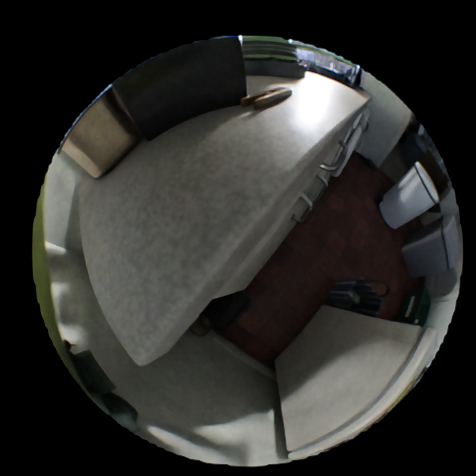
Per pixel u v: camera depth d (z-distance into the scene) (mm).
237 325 892
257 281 943
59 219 162
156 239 60
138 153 81
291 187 68
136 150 83
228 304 855
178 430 103
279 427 243
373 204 979
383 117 429
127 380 168
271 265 956
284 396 375
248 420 262
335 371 305
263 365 791
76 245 298
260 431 206
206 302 78
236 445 107
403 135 942
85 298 249
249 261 311
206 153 68
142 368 257
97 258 63
